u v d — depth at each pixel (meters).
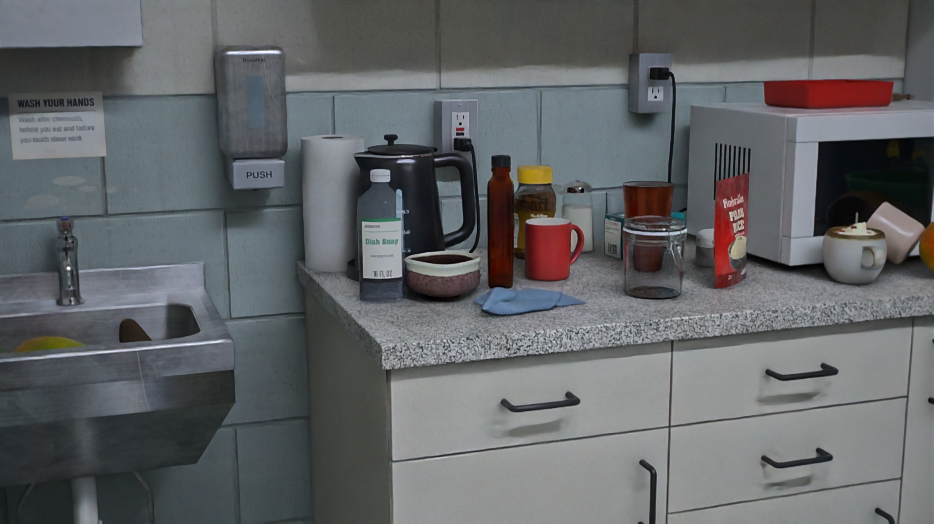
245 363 2.122
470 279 1.771
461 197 2.197
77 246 1.932
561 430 1.672
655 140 2.307
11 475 1.786
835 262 1.881
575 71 2.224
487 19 2.148
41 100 1.924
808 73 2.391
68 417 1.662
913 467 1.897
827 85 2.066
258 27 2.017
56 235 1.973
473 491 1.645
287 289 2.121
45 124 1.933
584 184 2.140
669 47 2.278
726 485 1.784
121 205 1.999
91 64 1.940
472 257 1.829
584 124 2.250
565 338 1.624
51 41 1.773
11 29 1.751
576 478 1.695
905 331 1.840
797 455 1.817
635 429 1.712
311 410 2.146
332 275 1.981
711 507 1.786
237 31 2.007
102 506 2.086
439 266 1.748
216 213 2.054
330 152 1.967
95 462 1.814
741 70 2.339
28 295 1.962
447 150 2.118
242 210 2.068
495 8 2.149
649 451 1.727
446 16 2.121
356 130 2.107
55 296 1.976
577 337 1.630
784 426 1.798
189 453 1.867
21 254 1.961
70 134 1.949
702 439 1.754
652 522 1.703
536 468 1.671
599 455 1.701
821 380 1.805
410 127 2.139
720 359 1.737
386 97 2.114
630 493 1.730
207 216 2.050
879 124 1.971
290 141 2.072
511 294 1.741
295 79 2.054
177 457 1.870
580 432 1.683
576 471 1.693
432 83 2.137
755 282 1.906
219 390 1.726
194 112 2.009
